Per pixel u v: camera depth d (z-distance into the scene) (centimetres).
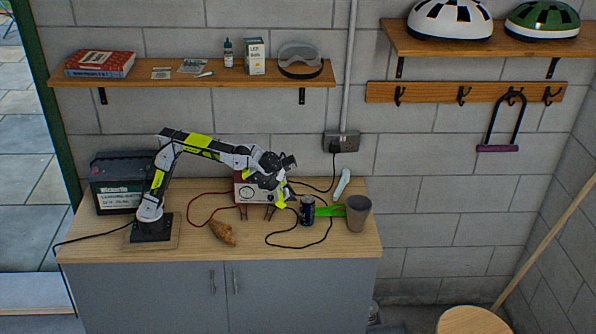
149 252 180.5
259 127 204.4
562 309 221.1
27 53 179.8
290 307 202.7
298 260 187.2
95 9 173.2
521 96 195.3
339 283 195.9
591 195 200.7
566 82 198.5
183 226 192.2
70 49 180.9
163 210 199.3
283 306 202.1
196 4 174.1
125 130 201.6
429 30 159.8
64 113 195.7
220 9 175.6
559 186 222.7
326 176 220.9
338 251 183.8
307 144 210.5
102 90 190.5
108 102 194.0
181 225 192.6
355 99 199.4
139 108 196.2
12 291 275.4
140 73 173.4
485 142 207.3
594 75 198.3
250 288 194.7
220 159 156.9
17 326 257.3
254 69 174.1
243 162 154.6
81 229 189.1
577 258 210.1
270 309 202.7
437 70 194.0
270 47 184.8
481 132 212.0
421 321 267.4
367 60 189.9
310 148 211.8
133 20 176.1
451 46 160.2
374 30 183.2
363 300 202.7
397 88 194.9
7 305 267.8
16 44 549.5
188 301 197.1
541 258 237.8
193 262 184.7
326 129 206.8
